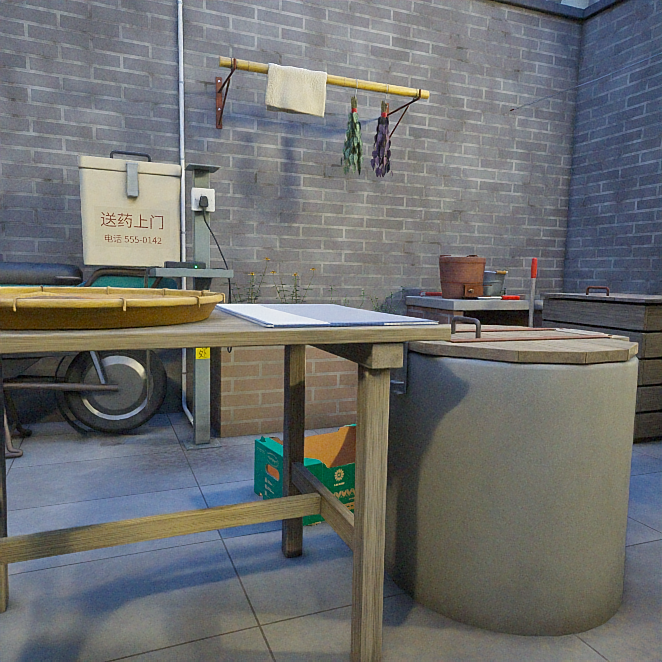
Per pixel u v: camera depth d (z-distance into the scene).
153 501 1.784
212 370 2.618
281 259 2.995
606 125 3.405
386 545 1.398
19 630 1.156
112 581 1.333
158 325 0.889
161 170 2.204
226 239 2.875
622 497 1.225
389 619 1.208
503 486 1.144
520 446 1.130
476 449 1.157
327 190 3.051
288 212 2.982
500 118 3.416
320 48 2.955
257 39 2.830
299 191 2.993
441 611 1.229
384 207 3.190
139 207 2.194
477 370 1.142
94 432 2.509
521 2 3.348
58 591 1.291
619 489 1.211
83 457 2.181
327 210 3.063
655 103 3.114
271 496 1.758
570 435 1.127
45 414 2.648
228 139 2.827
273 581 1.342
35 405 2.629
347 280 3.152
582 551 1.165
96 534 1.062
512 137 3.464
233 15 2.775
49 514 1.683
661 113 3.082
